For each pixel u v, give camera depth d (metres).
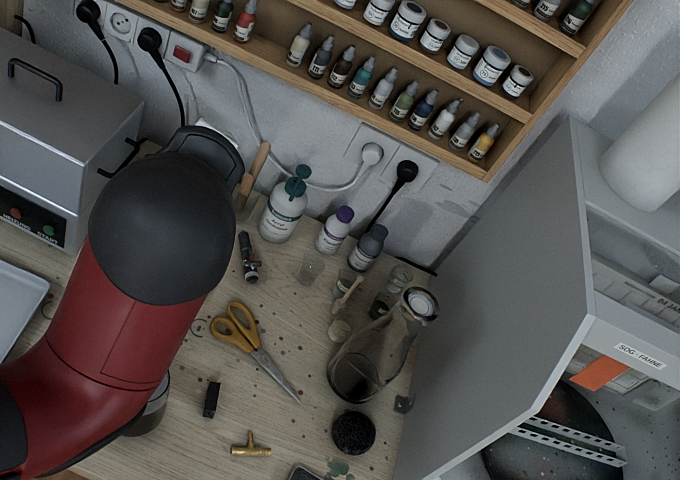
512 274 0.853
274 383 0.945
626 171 0.794
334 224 1.102
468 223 1.165
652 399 1.198
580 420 1.091
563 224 0.771
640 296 0.984
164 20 0.920
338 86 0.965
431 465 0.815
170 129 1.174
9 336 0.818
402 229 1.215
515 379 0.710
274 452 0.874
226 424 0.872
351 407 0.971
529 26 0.798
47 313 0.866
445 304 1.061
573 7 0.800
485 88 0.879
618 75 0.893
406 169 1.075
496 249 0.952
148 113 1.159
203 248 0.356
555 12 0.846
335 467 0.895
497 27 0.883
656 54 0.855
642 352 0.650
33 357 0.372
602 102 0.930
